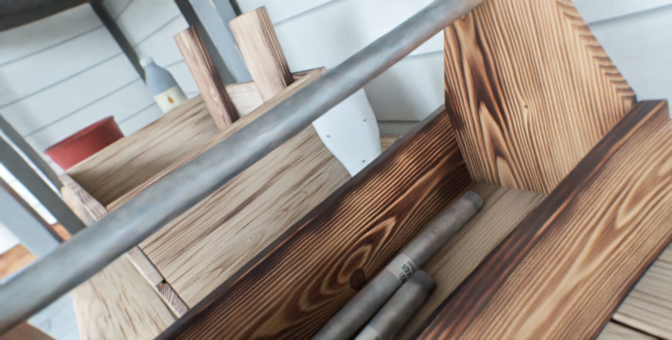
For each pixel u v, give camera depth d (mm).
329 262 382
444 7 293
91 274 198
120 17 1583
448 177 453
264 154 236
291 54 860
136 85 1723
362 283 406
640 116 287
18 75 1515
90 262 194
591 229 267
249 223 460
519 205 405
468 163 459
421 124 430
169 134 776
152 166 763
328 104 252
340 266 389
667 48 398
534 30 314
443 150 443
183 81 1497
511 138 392
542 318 250
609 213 276
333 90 252
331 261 383
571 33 296
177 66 1445
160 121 765
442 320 216
